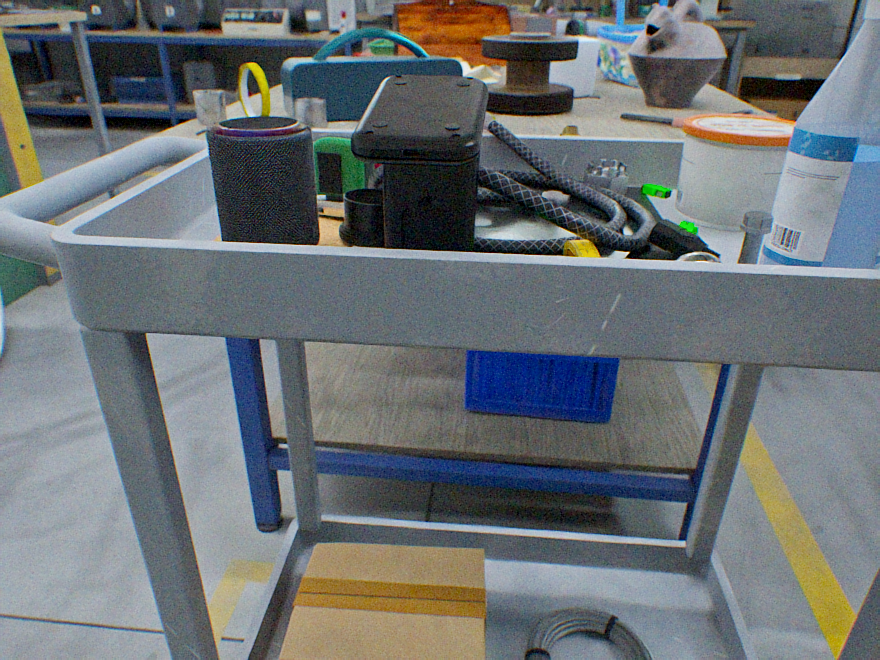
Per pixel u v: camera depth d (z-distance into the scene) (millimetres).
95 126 2687
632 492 1194
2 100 2116
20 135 2203
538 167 744
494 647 946
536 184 773
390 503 1409
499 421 1331
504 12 1875
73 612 1154
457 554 948
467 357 1295
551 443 1268
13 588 1198
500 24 1870
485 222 654
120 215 517
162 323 459
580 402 1384
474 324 438
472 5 1860
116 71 5422
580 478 1205
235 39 4551
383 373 1492
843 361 427
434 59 1075
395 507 1399
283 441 1278
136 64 5378
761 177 614
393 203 515
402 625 840
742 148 605
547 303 426
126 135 4850
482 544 1085
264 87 981
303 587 889
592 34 2490
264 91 982
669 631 973
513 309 430
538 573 1067
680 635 967
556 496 1436
